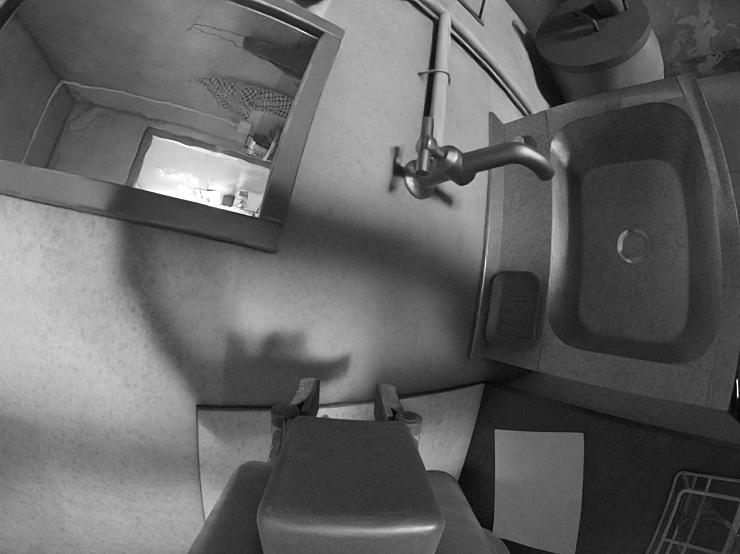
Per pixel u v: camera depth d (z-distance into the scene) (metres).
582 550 0.183
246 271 0.201
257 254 0.206
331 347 0.248
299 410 0.129
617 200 0.347
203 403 0.179
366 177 0.264
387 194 0.281
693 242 0.219
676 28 0.320
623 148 0.306
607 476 0.208
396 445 0.052
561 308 0.354
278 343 0.218
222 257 0.189
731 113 0.341
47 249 0.104
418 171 0.226
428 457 0.332
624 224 0.335
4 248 0.080
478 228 0.383
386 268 0.283
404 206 0.295
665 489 0.140
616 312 0.333
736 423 0.145
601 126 0.293
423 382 0.325
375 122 0.268
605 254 0.362
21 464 0.070
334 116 0.239
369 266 0.271
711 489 0.096
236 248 0.196
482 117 0.397
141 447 0.143
